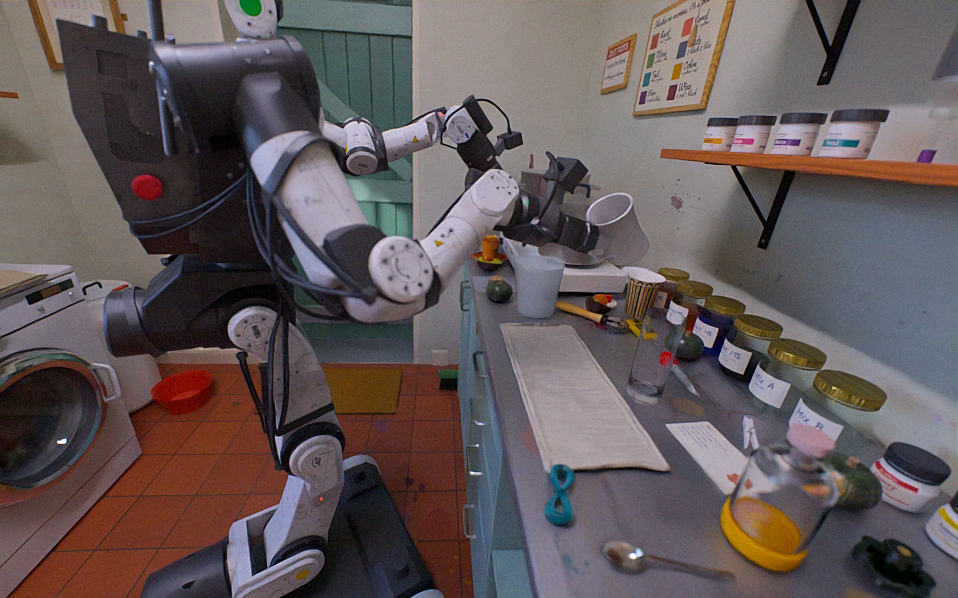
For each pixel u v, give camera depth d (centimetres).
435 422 184.5
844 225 64.2
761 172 80.9
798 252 72.2
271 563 91.8
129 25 156.5
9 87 154.6
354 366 225.0
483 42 166.5
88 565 117.9
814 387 54.7
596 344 82.9
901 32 56.8
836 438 52.3
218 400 191.3
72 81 44.5
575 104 178.7
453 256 50.6
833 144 52.1
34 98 164.3
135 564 118.9
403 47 188.7
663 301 96.4
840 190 64.9
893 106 57.6
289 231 41.3
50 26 154.0
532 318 93.4
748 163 59.0
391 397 198.7
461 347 184.5
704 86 97.1
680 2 107.7
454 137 91.7
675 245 109.5
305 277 233.9
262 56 40.9
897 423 56.2
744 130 67.1
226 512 136.3
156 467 152.5
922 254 53.8
